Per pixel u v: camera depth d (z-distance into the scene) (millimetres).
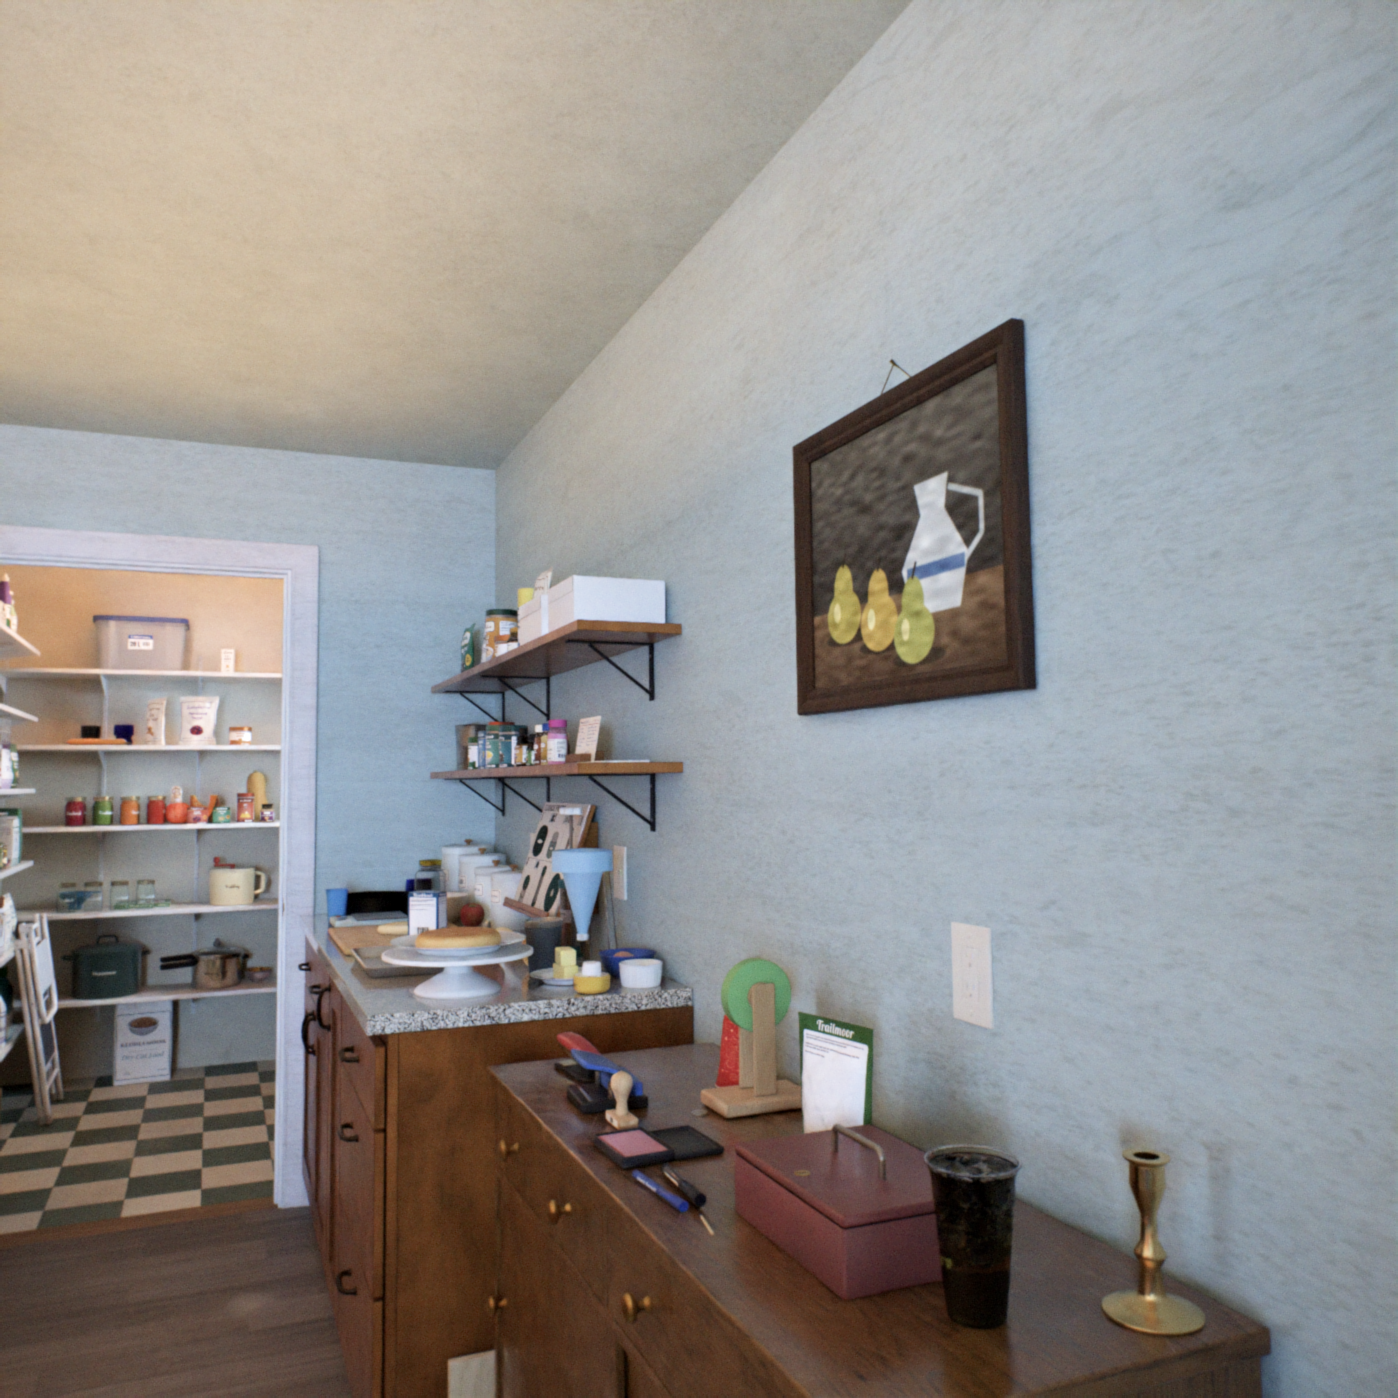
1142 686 1216
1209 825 1131
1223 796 1116
